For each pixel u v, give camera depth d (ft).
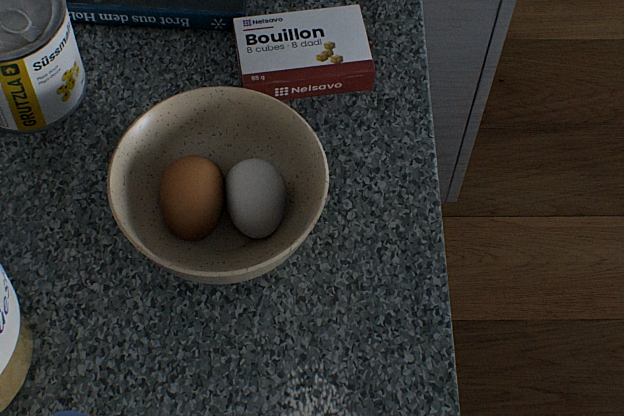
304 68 2.416
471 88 4.534
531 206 5.812
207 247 2.243
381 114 2.451
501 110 6.137
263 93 2.425
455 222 5.750
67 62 2.313
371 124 2.437
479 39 4.237
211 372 2.122
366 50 2.446
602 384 5.296
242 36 2.459
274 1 2.618
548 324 5.455
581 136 6.055
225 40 2.552
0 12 2.240
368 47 2.451
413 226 2.302
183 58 2.522
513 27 6.453
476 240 5.696
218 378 2.116
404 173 2.371
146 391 2.099
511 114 6.124
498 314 5.478
